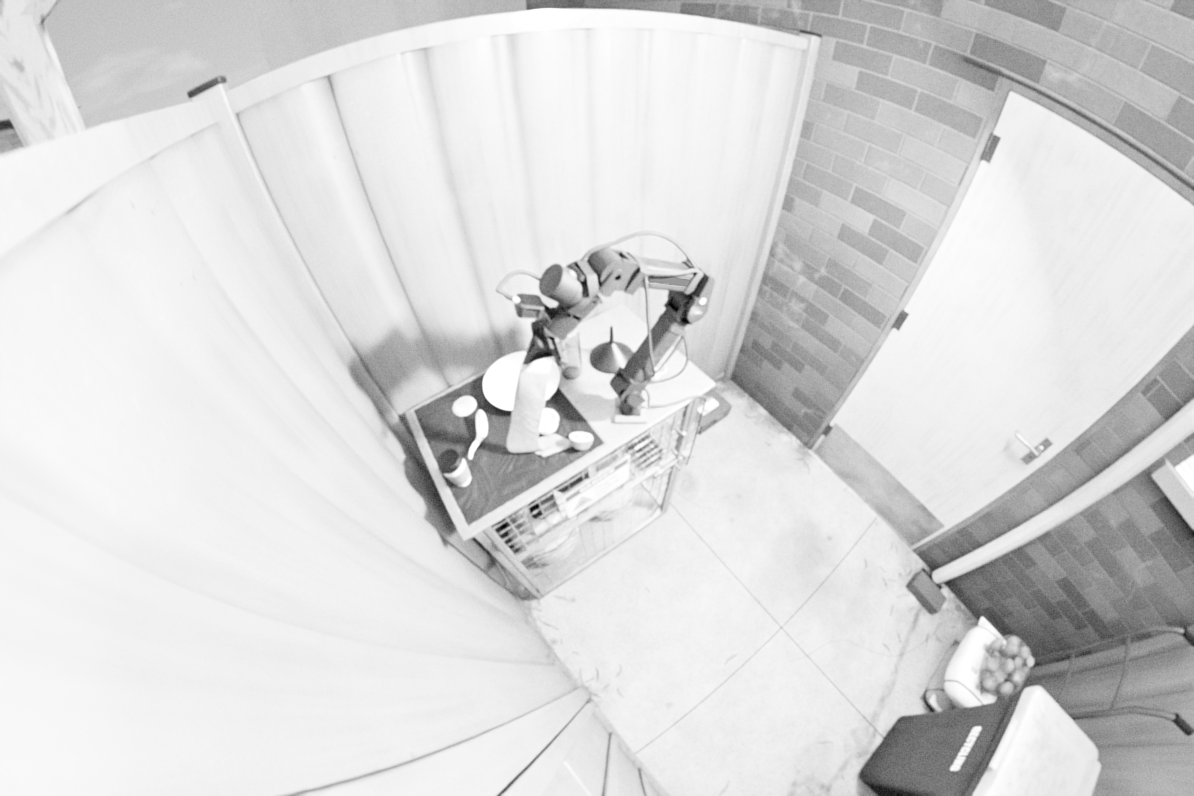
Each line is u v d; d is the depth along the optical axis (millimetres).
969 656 1159
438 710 327
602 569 1791
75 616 52
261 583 219
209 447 205
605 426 1051
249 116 402
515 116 757
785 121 1234
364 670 257
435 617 524
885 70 879
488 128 725
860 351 1606
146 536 124
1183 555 500
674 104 945
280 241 576
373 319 862
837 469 2063
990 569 1363
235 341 308
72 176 78
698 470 2127
